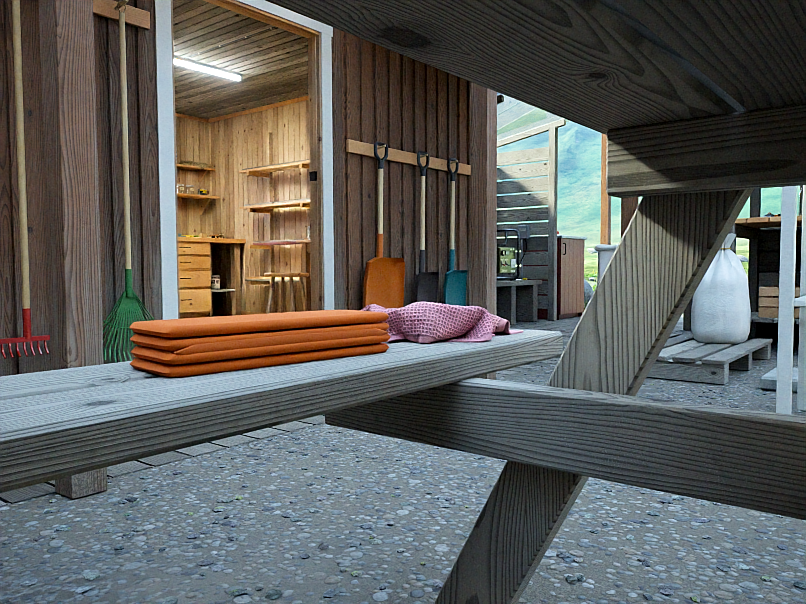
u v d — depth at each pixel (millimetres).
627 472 712
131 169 3170
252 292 7453
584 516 1488
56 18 1542
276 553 1304
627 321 745
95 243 1628
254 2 3695
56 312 1607
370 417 939
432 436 873
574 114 639
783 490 621
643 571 1219
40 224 2874
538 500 825
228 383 605
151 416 508
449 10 379
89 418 474
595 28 409
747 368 3508
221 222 7745
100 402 522
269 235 7153
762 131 618
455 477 1769
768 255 4725
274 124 7096
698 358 3213
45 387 589
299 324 728
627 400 718
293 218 6979
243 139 7428
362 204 4458
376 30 410
